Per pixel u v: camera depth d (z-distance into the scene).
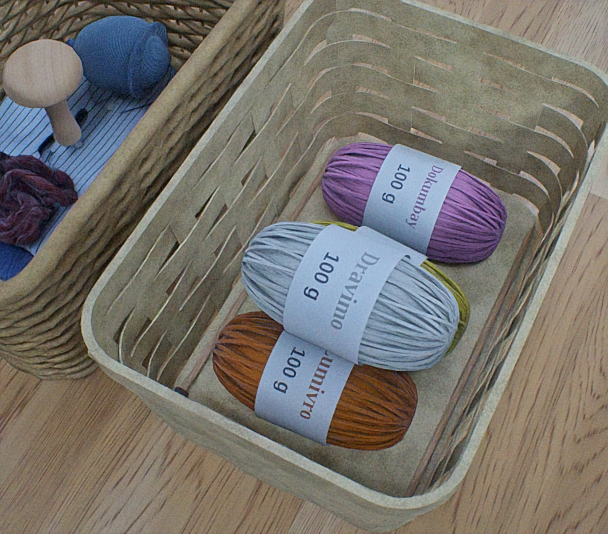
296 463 0.463
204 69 0.578
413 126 0.742
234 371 0.603
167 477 0.632
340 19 0.673
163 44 0.696
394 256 0.555
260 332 0.602
